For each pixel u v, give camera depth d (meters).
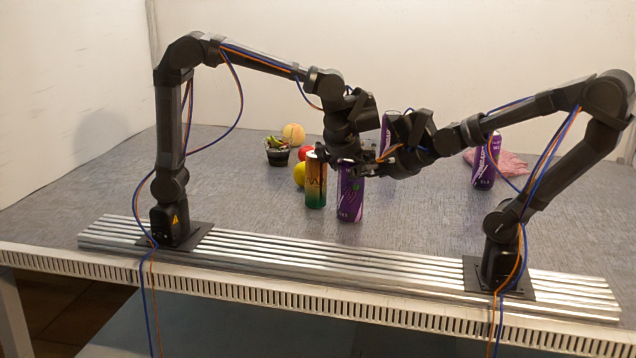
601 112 0.762
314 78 0.968
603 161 1.700
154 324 1.764
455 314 0.951
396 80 1.758
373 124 1.002
